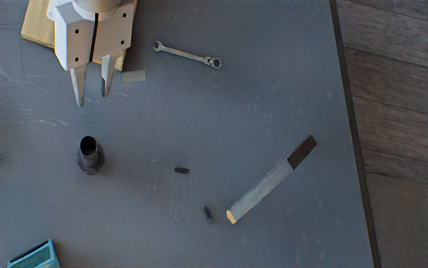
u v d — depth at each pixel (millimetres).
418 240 2133
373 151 2180
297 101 1239
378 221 2120
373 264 1200
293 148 1217
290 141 1219
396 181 2169
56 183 1121
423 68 2281
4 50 1152
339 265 1187
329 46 1276
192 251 1141
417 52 2290
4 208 1097
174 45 1215
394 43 2280
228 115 1206
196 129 1189
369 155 2175
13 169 1113
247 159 1196
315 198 1205
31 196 1109
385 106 2224
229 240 1158
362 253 1200
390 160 2185
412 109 2240
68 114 1150
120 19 899
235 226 1165
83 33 867
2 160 1112
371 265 1199
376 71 2245
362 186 1228
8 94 1137
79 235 1110
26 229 1096
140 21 1212
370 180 2148
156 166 1160
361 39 2259
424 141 2224
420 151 2213
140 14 1214
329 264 1184
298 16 1276
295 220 1189
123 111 1170
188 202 1158
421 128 2232
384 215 2129
